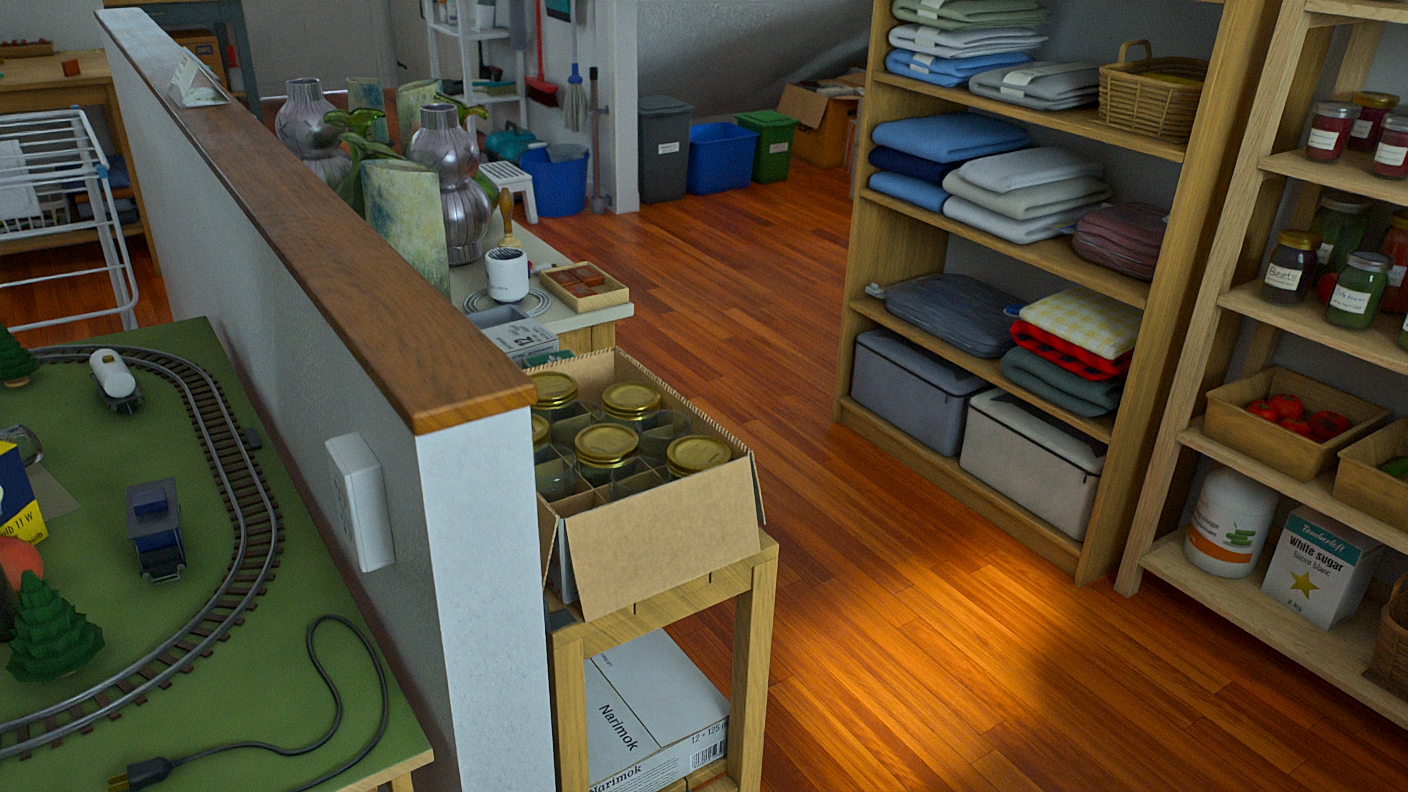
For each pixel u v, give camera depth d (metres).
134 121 2.331
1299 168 1.735
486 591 0.902
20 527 1.193
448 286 1.687
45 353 1.658
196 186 1.617
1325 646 1.984
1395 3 1.628
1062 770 1.846
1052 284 2.633
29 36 3.716
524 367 1.411
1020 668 2.076
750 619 1.160
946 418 2.574
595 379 1.312
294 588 1.160
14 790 0.906
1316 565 2.009
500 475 0.856
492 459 0.845
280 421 1.462
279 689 1.022
